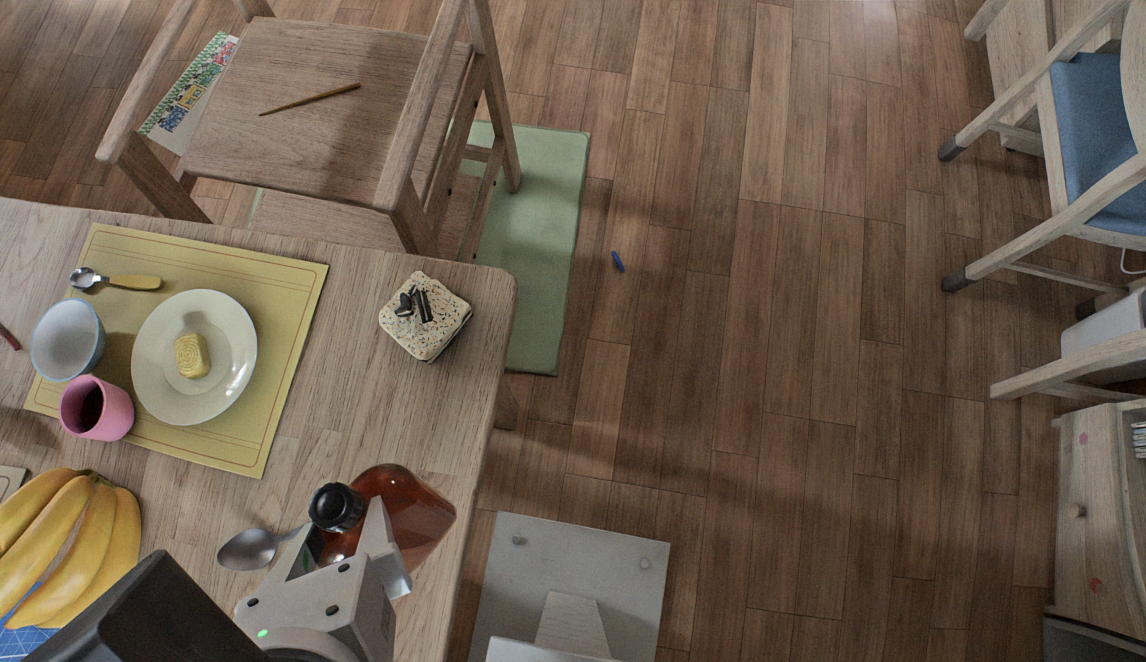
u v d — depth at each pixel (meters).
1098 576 1.146
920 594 1.309
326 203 1.231
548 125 1.607
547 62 1.657
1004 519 1.350
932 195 1.563
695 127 1.608
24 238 0.737
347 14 1.700
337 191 0.952
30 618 0.563
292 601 0.295
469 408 0.683
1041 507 1.355
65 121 1.621
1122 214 1.055
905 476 1.377
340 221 1.221
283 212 1.225
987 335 1.465
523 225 1.527
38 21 1.710
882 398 1.424
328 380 0.690
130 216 0.743
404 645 0.620
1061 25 1.288
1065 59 1.151
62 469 0.600
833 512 1.357
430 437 0.674
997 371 1.442
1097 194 0.990
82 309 0.672
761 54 1.670
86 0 1.735
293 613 0.283
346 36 1.029
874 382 1.434
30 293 0.716
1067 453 1.299
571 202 1.544
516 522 1.335
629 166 1.577
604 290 1.489
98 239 0.731
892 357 1.450
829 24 1.702
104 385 0.614
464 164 1.569
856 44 1.685
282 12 1.707
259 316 0.705
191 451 0.664
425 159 0.967
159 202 0.939
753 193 1.559
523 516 1.339
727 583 1.317
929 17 1.724
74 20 1.715
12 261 0.728
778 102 1.630
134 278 0.708
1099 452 1.197
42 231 0.739
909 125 1.617
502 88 1.192
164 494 0.655
